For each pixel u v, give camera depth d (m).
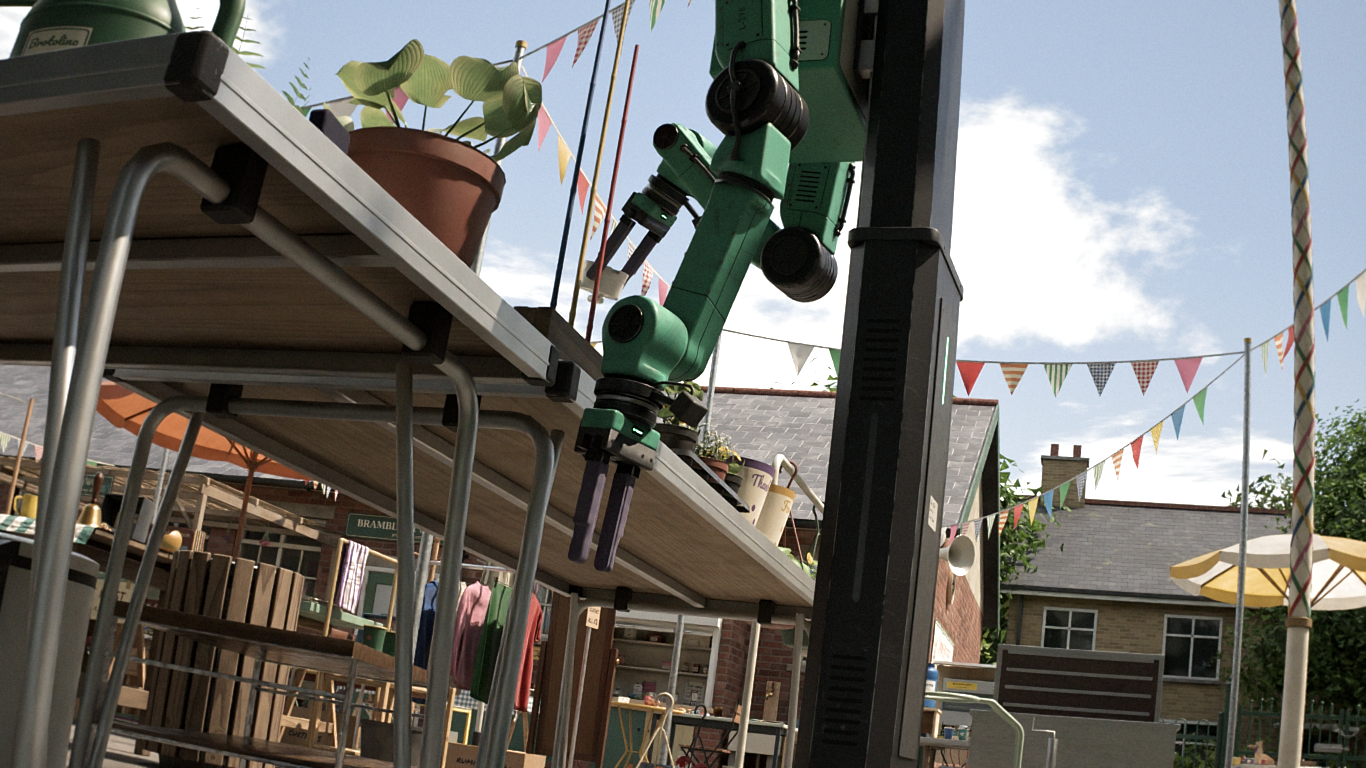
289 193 1.100
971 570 17.841
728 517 2.181
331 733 6.276
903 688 1.387
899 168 1.521
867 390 1.447
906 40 1.565
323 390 1.650
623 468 1.353
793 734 3.060
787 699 13.922
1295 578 4.305
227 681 4.076
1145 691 7.232
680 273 1.414
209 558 4.160
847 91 1.593
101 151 1.045
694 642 14.125
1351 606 10.145
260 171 1.021
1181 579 10.022
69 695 1.767
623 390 1.317
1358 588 10.068
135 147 1.032
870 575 1.390
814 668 1.390
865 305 1.474
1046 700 7.366
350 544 5.986
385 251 1.129
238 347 1.594
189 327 1.534
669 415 2.092
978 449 16.012
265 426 2.018
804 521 14.087
